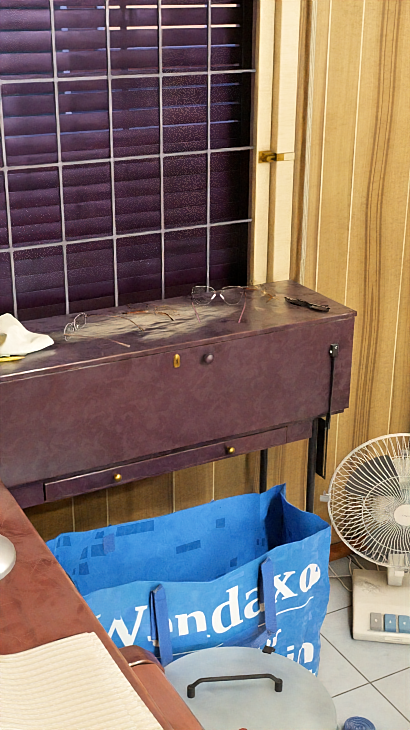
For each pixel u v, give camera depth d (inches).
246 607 86.03
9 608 31.12
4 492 38.02
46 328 89.44
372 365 117.18
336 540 124.29
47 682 27.51
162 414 87.86
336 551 124.51
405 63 104.82
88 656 28.54
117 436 86.37
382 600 113.50
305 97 100.36
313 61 97.92
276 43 97.14
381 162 107.71
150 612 81.19
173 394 87.70
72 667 28.06
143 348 84.80
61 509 103.07
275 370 92.30
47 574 32.87
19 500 84.92
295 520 91.32
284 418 94.81
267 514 95.66
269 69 98.08
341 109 102.92
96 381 83.48
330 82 101.18
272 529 96.73
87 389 83.32
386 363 118.15
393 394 120.45
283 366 92.59
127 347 85.01
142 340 86.64
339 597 117.55
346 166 105.67
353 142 105.05
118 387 84.72
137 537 90.37
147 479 107.07
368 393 118.41
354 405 117.98
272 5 95.90
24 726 25.55
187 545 93.09
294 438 97.55
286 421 95.06
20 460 82.56
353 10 99.63
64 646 29.03
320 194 105.28
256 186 101.97
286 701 75.88
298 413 95.45
